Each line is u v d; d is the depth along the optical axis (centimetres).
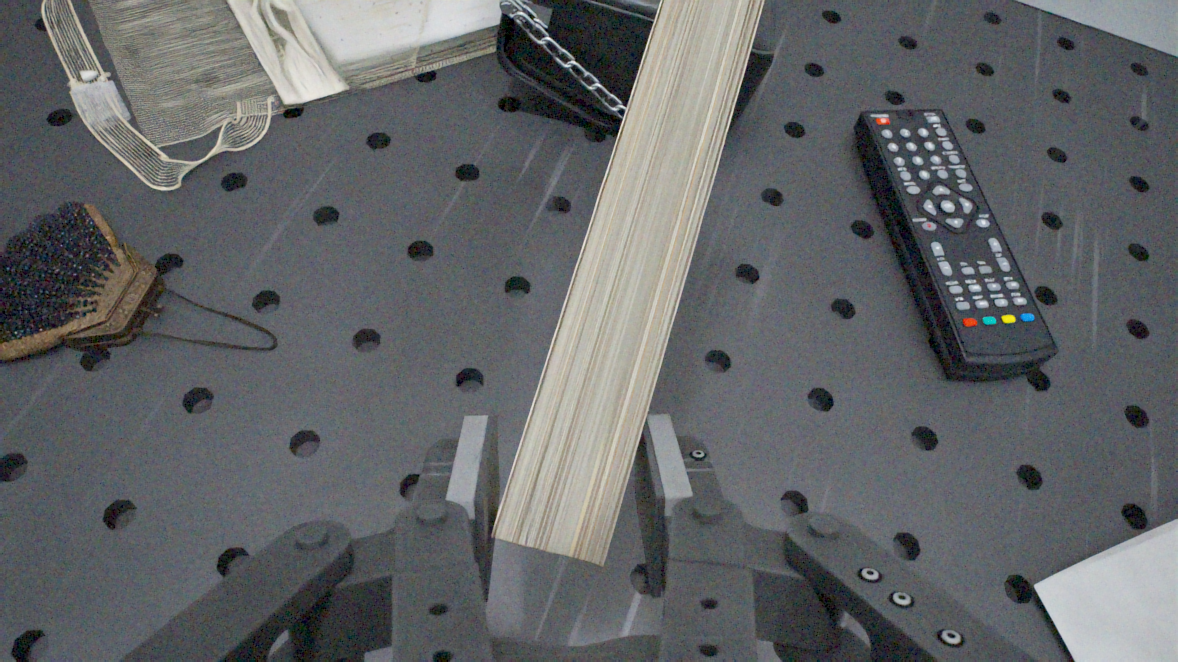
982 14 54.4
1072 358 41.2
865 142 45.2
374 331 37.7
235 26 46.0
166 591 31.0
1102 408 39.9
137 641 30.0
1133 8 53.1
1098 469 38.2
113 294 35.7
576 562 33.4
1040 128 49.4
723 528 13.7
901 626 11.5
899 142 44.4
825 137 46.9
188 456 33.7
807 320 40.5
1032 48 53.2
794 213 43.8
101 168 40.2
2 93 41.9
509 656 11.0
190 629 11.2
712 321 39.8
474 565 11.9
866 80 49.7
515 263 40.2
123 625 30.2
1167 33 53.6
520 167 43.2
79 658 29.5
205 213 39.6
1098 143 49.4
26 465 33.9
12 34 43.9
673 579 11.6
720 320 39.9
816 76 50.6
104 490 32.6
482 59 46.9
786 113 47.5
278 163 41.6
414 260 41.1
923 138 44.8
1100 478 38.0
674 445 16.6
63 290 35.4
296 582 12.2
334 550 12.9
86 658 29.5
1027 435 38.7
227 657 10.8
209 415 34.6
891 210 43.1
